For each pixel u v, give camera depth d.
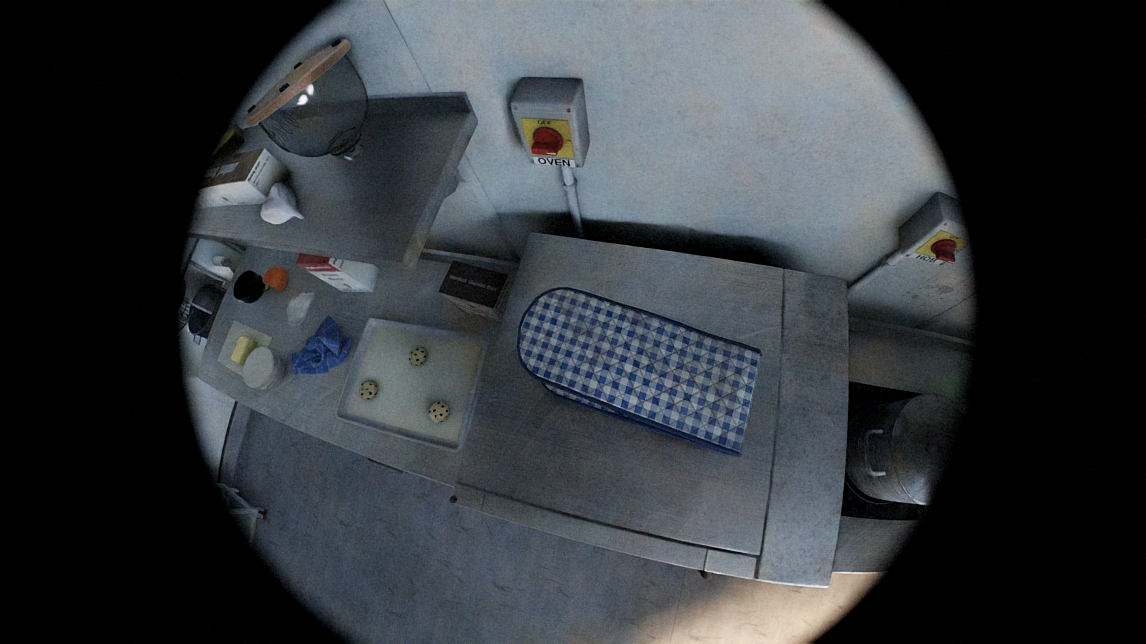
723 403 0.566
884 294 0.783
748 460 0.555
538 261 0.726
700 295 0.660
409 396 0.985
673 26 0.373
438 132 0.550
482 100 0.541
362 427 0.974
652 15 0.366
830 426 0.554
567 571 1.552
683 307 0.656
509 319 0.690
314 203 0.535
